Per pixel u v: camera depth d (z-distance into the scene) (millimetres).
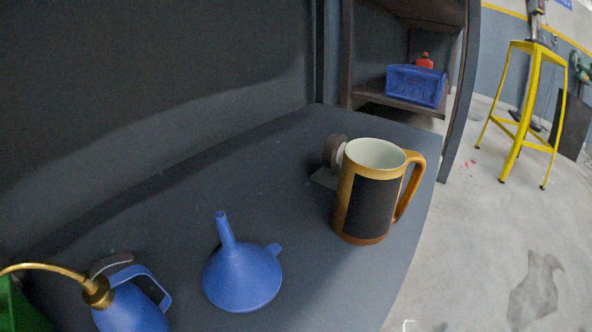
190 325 198
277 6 663
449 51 2028
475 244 457
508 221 492
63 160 305
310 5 789
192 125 578
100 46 310
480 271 377
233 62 617
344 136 427
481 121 1374
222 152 583
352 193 285
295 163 527
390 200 275
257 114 768
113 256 145
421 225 333
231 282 224
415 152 284
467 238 483
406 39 2281
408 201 311
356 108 1482
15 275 102
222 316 215
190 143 590
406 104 981
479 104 1891
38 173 250
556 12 665
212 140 650
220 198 418
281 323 212
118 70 366
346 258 294
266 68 730
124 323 125
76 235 285
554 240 332
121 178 443
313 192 431
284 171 498
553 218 413
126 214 361
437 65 2212
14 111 172
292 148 593
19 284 108
